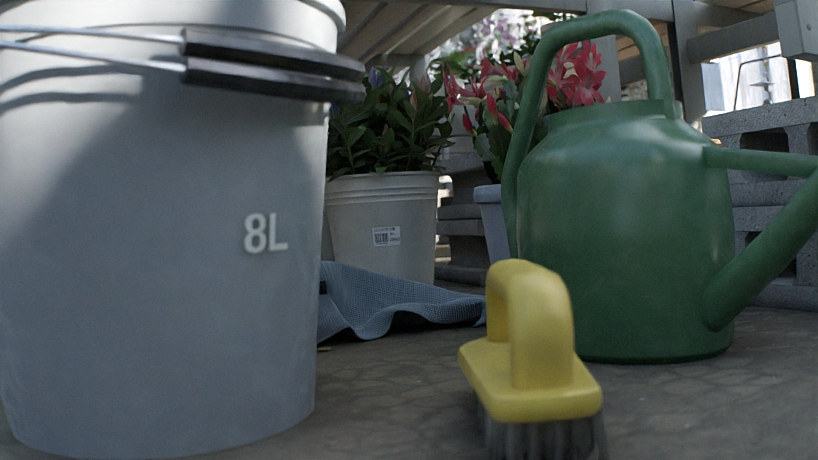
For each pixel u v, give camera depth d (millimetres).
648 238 465
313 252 403
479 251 1149
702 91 1338
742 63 3905
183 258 326
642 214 467
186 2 312
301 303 389
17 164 306
